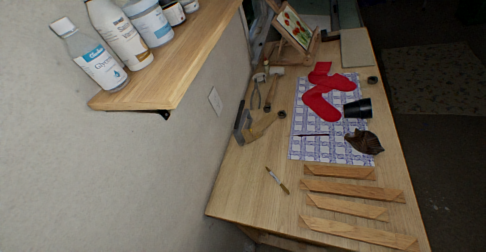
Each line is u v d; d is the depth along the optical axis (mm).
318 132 799
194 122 656
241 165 813
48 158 298
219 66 815
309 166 699
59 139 310
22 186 272
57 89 306
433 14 2445
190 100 632
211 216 725
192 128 647
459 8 2244
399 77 1965
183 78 294
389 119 743
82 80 338
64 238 320
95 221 365
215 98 778
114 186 398
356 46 1082
